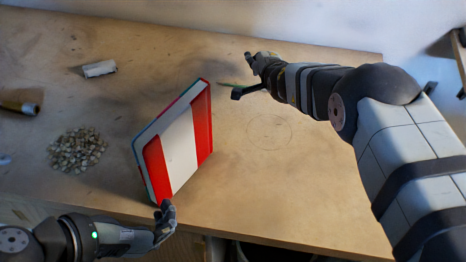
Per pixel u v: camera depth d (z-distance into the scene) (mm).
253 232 712
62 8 1080
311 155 818
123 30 1046
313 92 477
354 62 994
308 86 486
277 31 1021
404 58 1022
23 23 1052
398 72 369
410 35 965
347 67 482
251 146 827
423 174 301
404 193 303
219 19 1022
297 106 536
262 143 833
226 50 1009
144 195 751
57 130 839
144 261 964
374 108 349
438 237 274
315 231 716
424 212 287
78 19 1069
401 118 342
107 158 799
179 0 996
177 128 624
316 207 745
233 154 814
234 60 987
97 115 867
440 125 339
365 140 353
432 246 277
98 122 855
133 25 1060
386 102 356
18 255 372
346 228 721
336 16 957
